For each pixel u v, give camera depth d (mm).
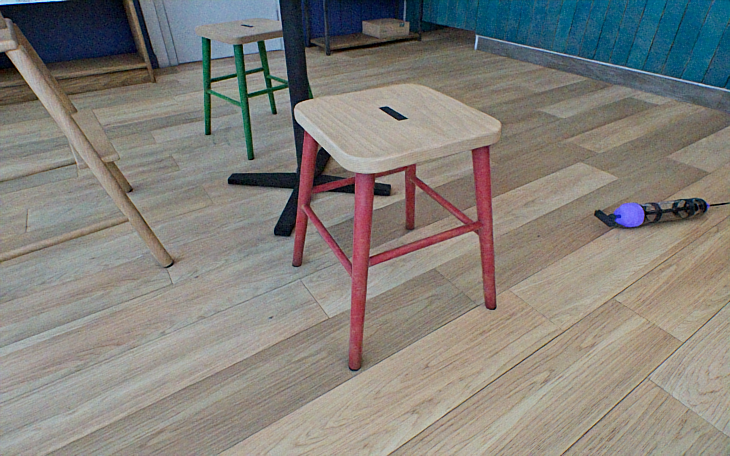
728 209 1315
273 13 3090
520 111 2067
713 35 1957
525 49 2847
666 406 767
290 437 726
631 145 1721
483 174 788
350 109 815
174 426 745
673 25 2076
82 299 1011
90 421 754
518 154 1660
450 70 2714
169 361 860
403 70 2725
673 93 2191
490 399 782
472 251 1151
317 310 974
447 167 1572
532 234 1214
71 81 2337
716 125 1891
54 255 1154
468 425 741
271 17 3096
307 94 1255
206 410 769
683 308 969
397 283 1048
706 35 1979
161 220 1294
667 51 2132
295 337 908
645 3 2148
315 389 803
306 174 922
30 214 1328
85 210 1345
